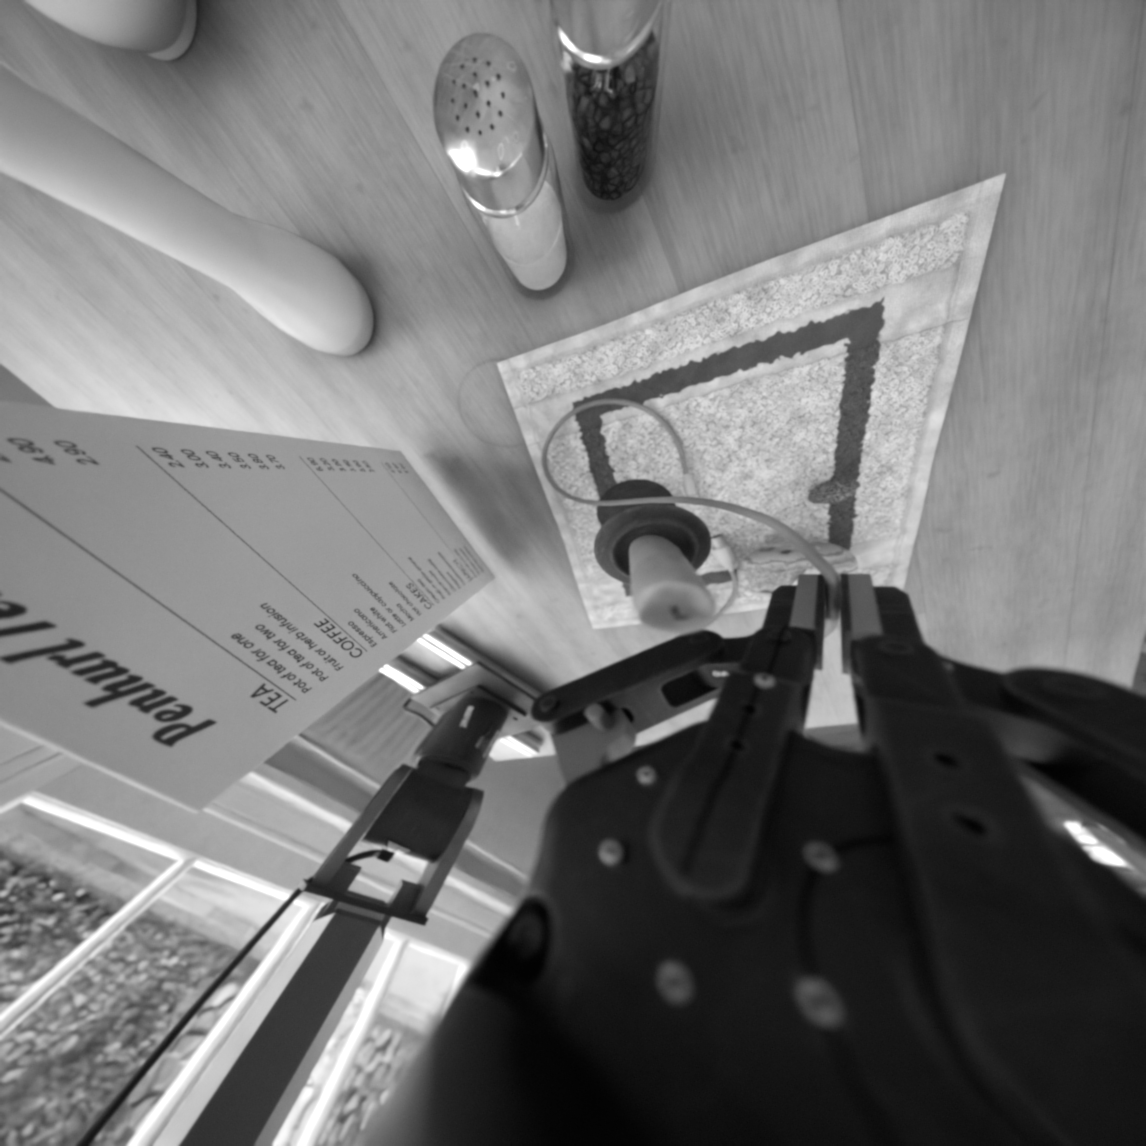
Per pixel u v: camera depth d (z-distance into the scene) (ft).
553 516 0.793
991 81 0.390
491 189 0.354
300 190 0.533
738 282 0.509
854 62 0.397
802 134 0.431
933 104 0.405
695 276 0.522
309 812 2.040
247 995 1.661
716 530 0.739
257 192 0.542
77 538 0.262
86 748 0.228
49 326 0.715
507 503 0.791
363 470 0.588
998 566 0.705
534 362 0.608
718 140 0.444
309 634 0.391
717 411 0.610
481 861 2.945
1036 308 0.487
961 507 0.651
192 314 0.660
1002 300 0.488
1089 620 0.742
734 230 0.488
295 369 0.690
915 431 0.583
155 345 0.705
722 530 0.737
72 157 0.303
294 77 0.468
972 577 0.726
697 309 0.534
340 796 2.271
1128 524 0.625
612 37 0.300
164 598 0.293
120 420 0.315
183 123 0.510
